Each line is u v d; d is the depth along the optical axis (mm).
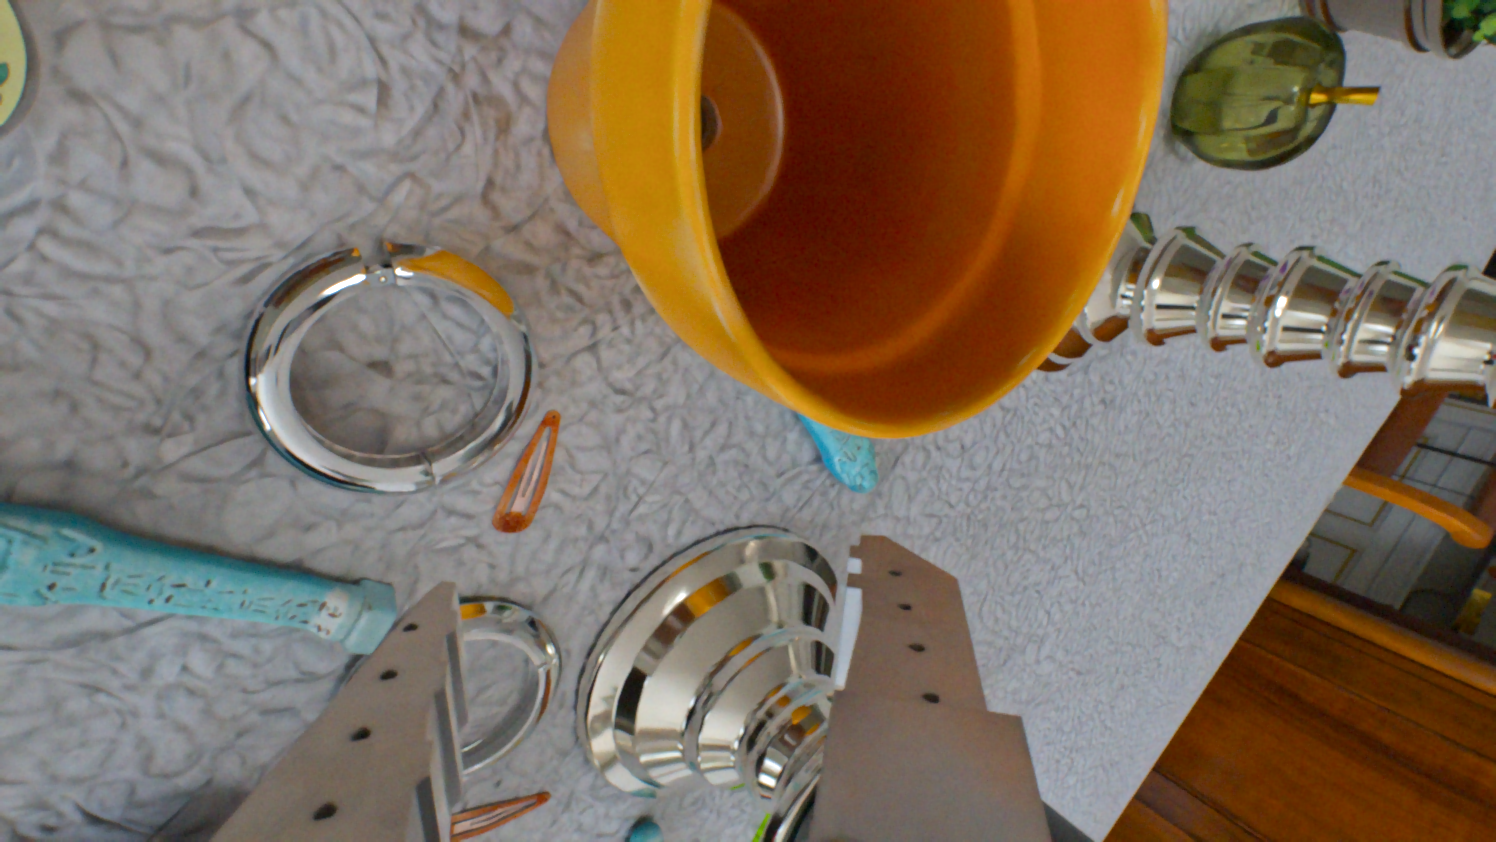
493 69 206
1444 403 2673
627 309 257
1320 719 1812
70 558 172
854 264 229
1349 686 1815
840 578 383
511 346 223
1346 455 939
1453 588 2335
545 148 222
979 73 204
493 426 228
